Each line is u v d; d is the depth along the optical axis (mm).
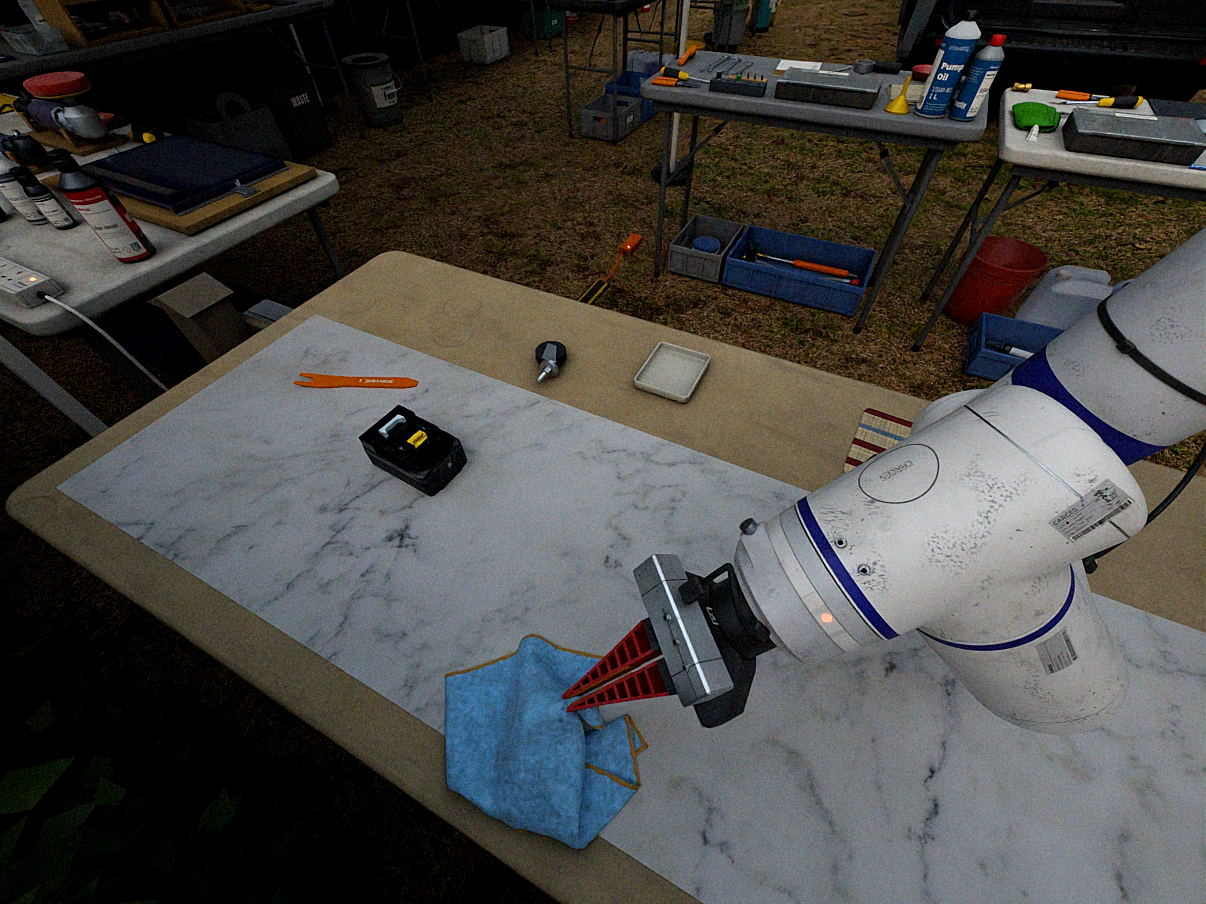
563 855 411
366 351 837
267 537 608
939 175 3025
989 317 1923
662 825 422
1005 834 416
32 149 1292
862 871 402
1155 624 526
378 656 515
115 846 353
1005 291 1909
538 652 492
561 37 5489
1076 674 309
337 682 500
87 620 1311
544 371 770
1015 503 249
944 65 1376
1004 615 280
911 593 274
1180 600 543
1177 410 302
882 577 276
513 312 905
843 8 6216
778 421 721
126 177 1186
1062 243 2470
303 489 654
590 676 411
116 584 572
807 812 427
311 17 2965
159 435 719
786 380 778
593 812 423
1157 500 626
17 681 895
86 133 1381
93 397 1863
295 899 808
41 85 1274
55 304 939
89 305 957
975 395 432
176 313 842
